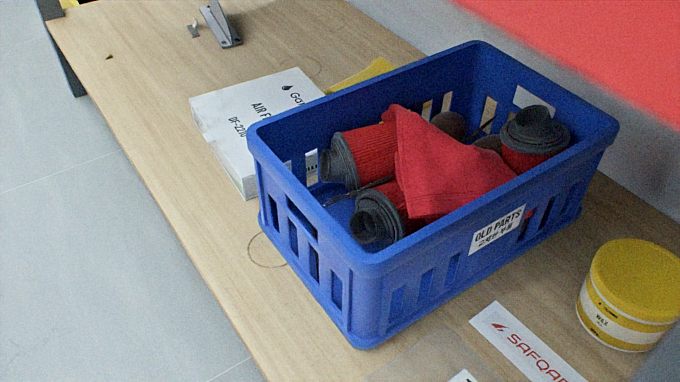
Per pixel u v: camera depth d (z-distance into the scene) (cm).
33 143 121.0
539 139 70.8
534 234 73.2
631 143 84.0
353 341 62.6
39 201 108.5
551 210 72.3
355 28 118.5
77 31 116.3
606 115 68.9
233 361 84.7
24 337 87.2
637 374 13.8
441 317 67.5
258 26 118.7
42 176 113.6
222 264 72.9
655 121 79.3
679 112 10.1
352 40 114.9
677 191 80.8
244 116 88.3
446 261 61.9
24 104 131.2
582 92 87.7
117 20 119.9
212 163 87.1
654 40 10.0
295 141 71.8
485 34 100.1
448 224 55.5
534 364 63.1
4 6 166.5
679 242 76.5
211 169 86.1
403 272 57.3
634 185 86.5
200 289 94.1
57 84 137.3
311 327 66.3
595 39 10.9
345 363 63.0
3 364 83.9
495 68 80.5
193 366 84.0
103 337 87.3
